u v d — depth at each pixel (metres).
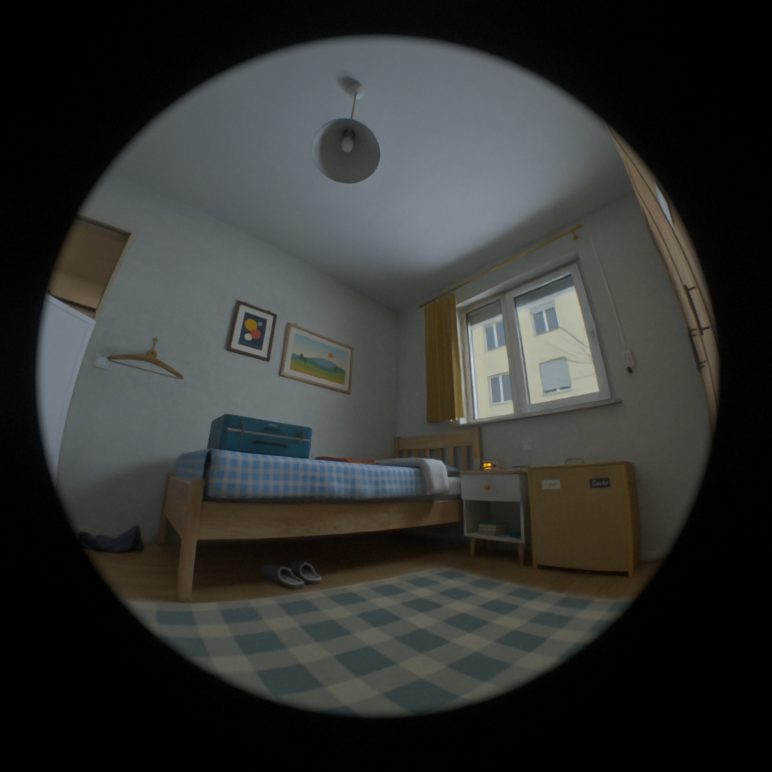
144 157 1.753
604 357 1.958
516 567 1.576
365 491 1.479
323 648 0.722
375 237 2.564
